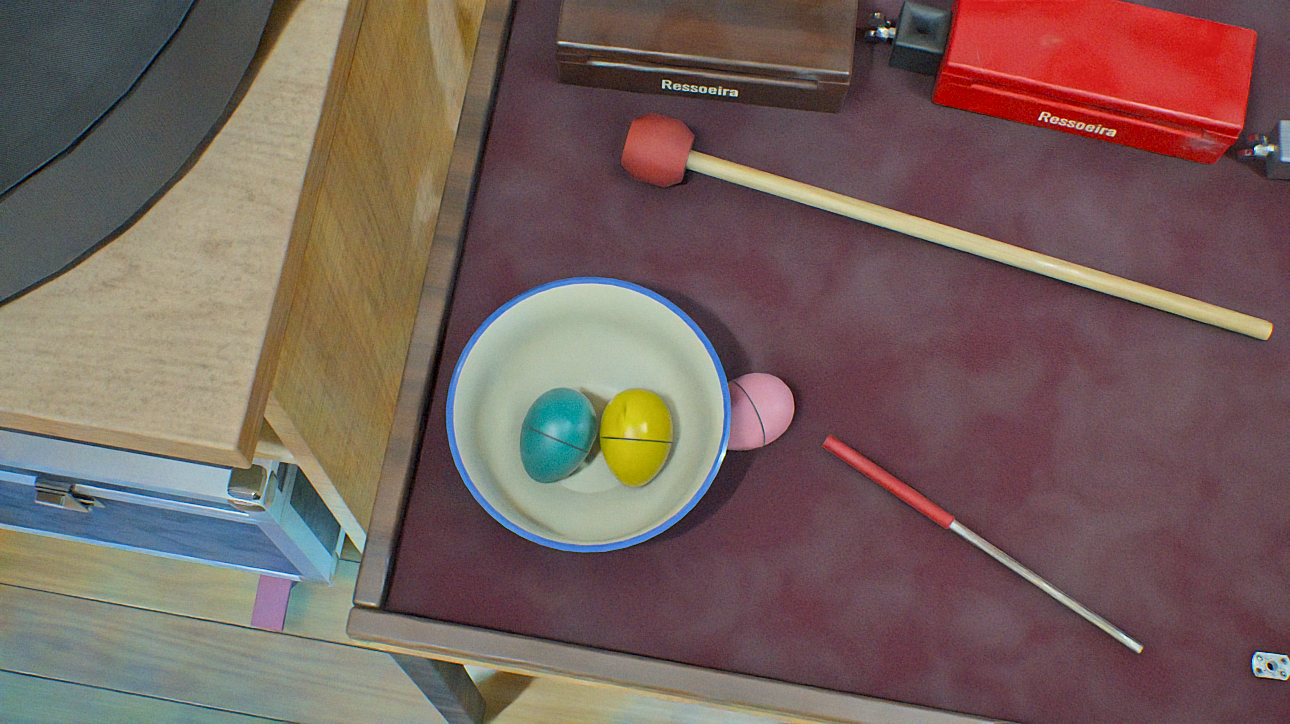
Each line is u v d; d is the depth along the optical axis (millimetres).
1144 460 951
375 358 1335
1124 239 992
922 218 996
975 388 964
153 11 919
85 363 991
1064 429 957
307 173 1033
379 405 1383
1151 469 949
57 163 907
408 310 1442
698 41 976
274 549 1502
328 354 1170
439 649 907
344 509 1332
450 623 911
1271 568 932
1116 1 983
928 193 1001
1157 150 1003
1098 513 942
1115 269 986
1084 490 946
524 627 923
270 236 1015
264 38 1056
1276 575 931
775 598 928
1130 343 972
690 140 976
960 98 1003
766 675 915
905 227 975
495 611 926
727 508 943
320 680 1709
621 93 1021
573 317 945
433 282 970
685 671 902
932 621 924
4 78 906
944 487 947
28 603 1733
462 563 934
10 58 909
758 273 986
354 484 1334
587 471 943
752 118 1016
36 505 1504
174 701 1709
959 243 974
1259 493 945
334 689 1706
